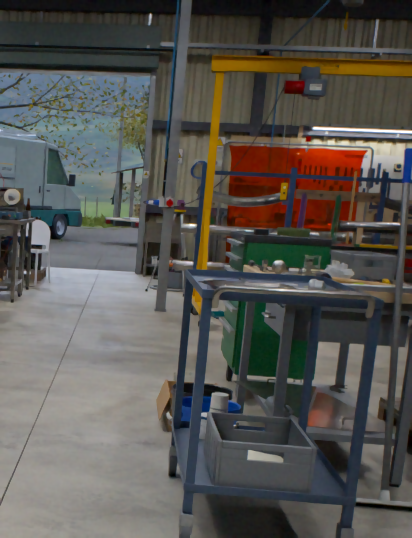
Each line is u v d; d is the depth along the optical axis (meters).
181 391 3.572
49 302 9.438
